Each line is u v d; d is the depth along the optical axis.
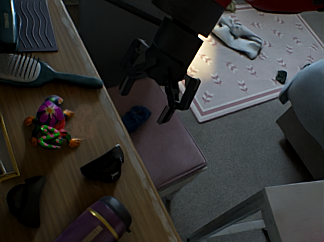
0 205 0.506
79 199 0.553
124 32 1.149
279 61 2.199
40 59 0.666
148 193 0.603
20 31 0.679
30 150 0.566
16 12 0.699
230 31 2.127
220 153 1.639
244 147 1.715
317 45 2.474
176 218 1.383
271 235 0.752
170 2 0.420
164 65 0.489
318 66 1.378
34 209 0.492
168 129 1.047
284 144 1.830
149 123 1.031
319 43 2.499
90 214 0.481
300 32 2.481
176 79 0.487
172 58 0.480
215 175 1.562
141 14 1.054
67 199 0.546
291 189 0.793
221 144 1.670
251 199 0.828
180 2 0.423
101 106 0.661
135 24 1.105
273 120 1.896
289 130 1.717
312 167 1.661
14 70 0.610
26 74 0.616
